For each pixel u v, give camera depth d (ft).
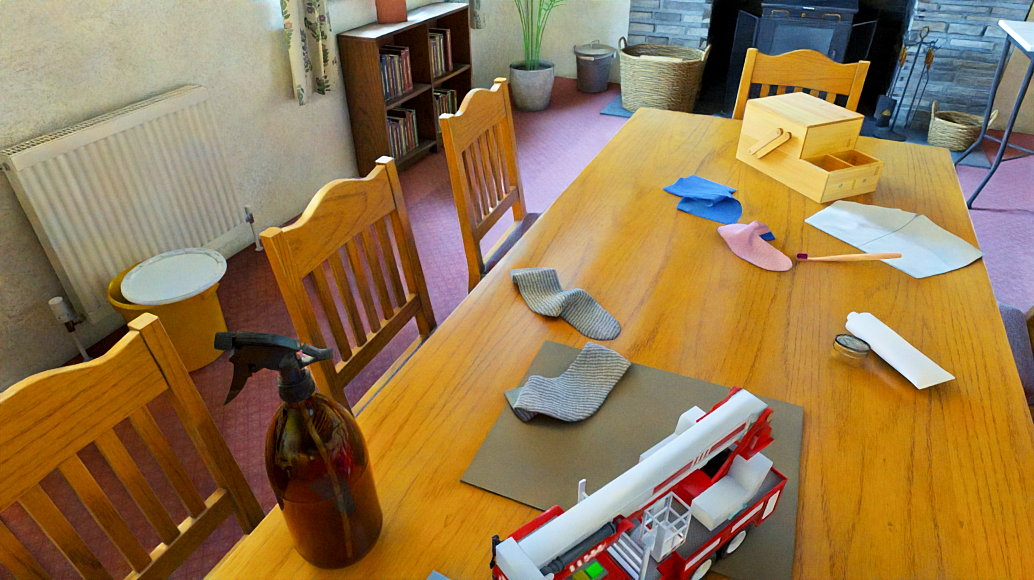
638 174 4.585
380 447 2.456
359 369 4.031
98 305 6.508
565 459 2.374
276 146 8.736
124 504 5.118
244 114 8.089
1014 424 2.477
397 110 10.416
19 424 2.215
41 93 5.811
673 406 2.595
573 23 14.611
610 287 3.360
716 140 5.130
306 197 9.542
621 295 3.295
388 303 4.260
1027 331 4.506
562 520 1.585
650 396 2.647
